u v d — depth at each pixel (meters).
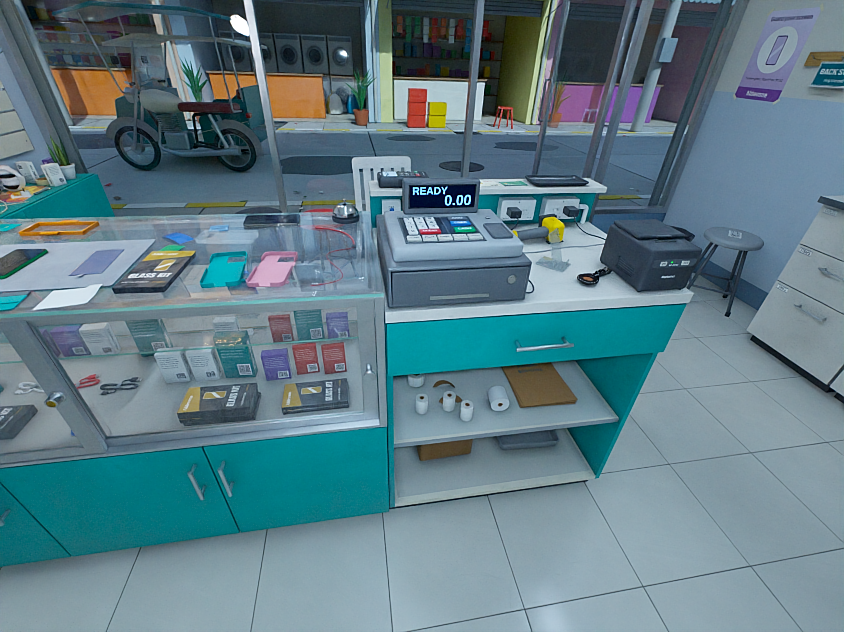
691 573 1.284
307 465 1.131
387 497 1.288
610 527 1.405
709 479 1.582
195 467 1.046
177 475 1.065
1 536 1.084
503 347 1.000
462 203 1.018
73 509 1.072
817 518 1.457
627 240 1.012
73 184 2.237
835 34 2.182
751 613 1.195
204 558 1.275
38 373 0.825
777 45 2.477
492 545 1.339
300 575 1.242
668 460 1.652
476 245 0.864
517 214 1.284
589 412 1.323
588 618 1.171
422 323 0.915
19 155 2.227
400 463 1.483
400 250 0.838
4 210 1.830
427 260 0.865
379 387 1.003
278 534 1.346
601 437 1.413
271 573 1.244
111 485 1.044
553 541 1.356
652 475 1.589
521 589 1.229
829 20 2.205
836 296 1.912
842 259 1.879
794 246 2.459
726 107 2.838
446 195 0.999
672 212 3.383
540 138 4.020
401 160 2.768
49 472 0.982
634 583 1.254
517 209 1.292
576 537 1.370
